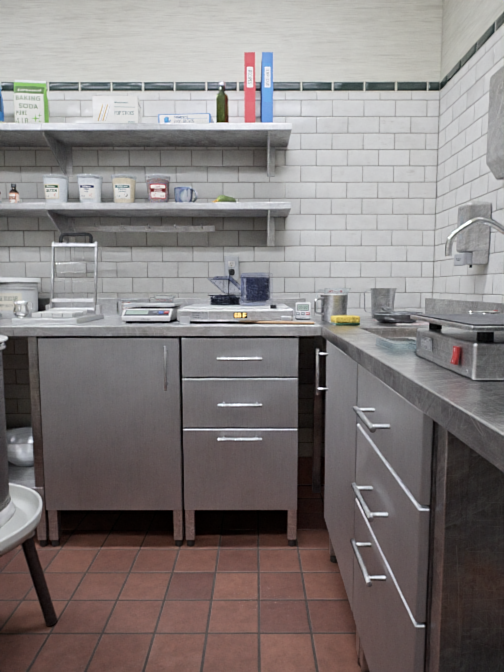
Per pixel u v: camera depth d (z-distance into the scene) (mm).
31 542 1458
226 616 1565
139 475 1931
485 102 1919
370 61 2378
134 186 2304
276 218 2455
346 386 1411
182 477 1966
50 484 1935
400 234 2463
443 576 742
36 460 1945
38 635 1481
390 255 2474
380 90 2390
